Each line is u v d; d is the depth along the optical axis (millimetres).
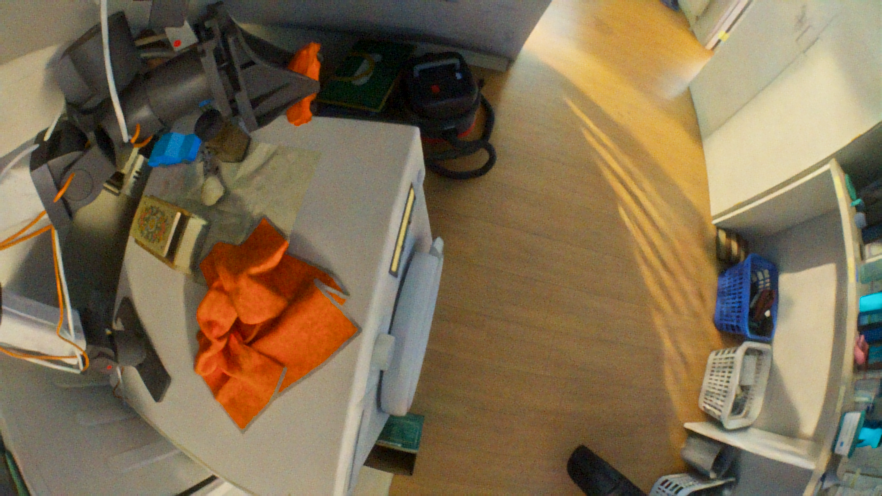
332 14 642
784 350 672
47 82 160
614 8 1687
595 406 1002
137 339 288
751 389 767
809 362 476
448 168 1299
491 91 1413
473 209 1246
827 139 370
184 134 410
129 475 165
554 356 1074
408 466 737
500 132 1344
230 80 185
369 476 734
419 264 571
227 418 284
